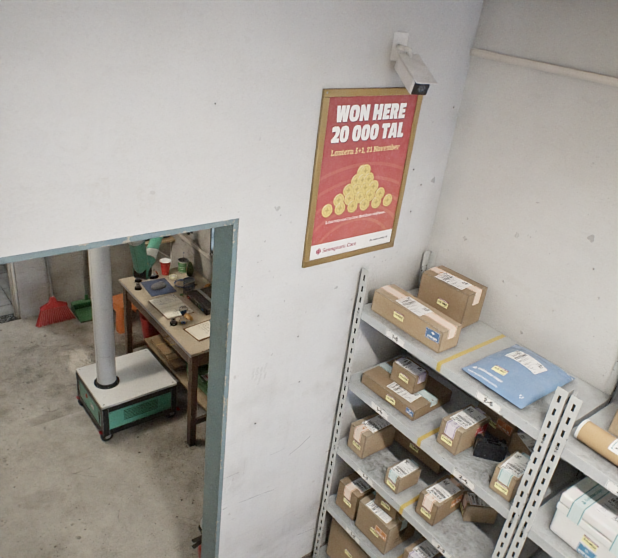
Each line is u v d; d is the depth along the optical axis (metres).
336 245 2.214
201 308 3.888
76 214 1.549
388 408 2.433
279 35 1.688
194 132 1.656
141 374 3.966
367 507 2.716
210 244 4.009
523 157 2.148
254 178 1.854
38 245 1.523
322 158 1.983
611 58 1.843
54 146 1.440
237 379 2.210
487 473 2.167
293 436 2.593
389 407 2.440
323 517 2.967
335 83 1.887
